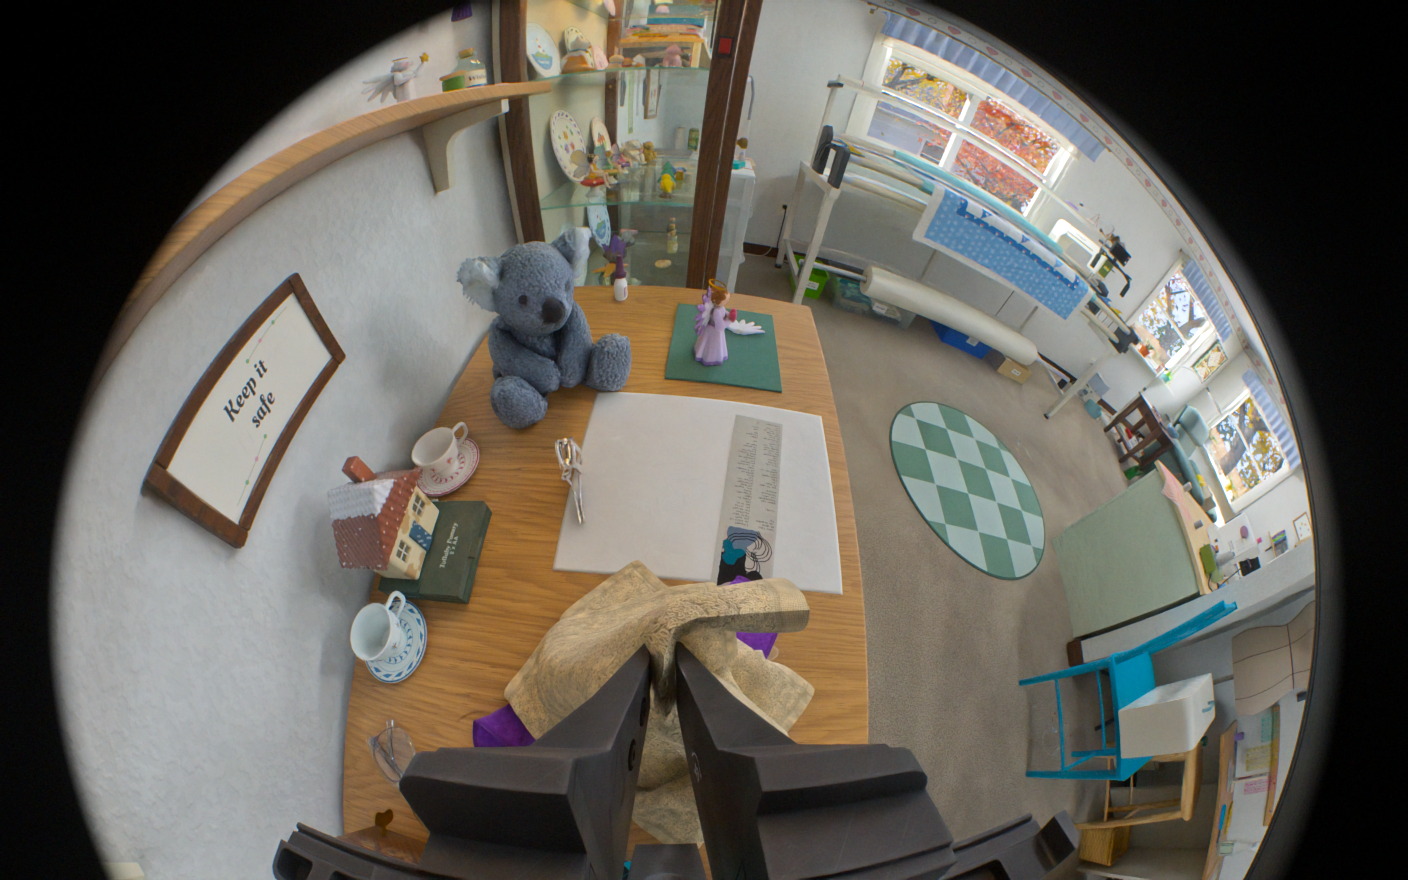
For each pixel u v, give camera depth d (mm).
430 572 306
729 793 64
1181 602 696
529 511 358
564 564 345
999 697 1145
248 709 160
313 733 237
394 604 310
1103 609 1089
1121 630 944
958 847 58
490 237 358
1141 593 877
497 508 356
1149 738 544
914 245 1591
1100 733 1138
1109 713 1173
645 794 260
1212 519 1292
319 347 171
